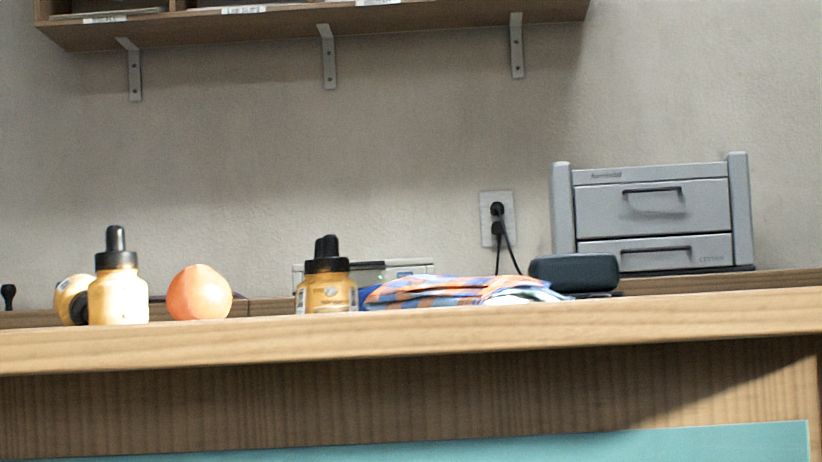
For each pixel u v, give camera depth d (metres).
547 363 1.555
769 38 3.721
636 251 3.230
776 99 3.708
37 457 1.571
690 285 3.198
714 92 3.717
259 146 3.758
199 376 1.570
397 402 1.559
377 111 3.751
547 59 3.742
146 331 1.471
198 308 1.553
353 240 3.730
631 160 3.714
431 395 1.557
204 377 1.570
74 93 3.790
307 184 3.745
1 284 3.762
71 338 1.474
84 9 3.793
